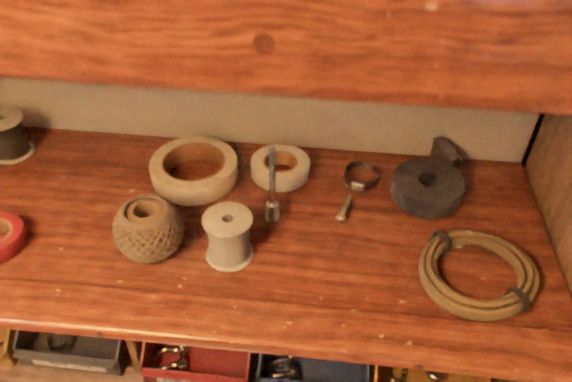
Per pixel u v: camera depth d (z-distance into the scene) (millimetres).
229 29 231
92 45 243
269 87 247
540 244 591
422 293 538
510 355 475
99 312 504
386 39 226
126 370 772
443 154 665
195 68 245
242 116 701
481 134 680
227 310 507
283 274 555
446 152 659
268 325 495
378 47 229
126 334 491
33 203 632
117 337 495
